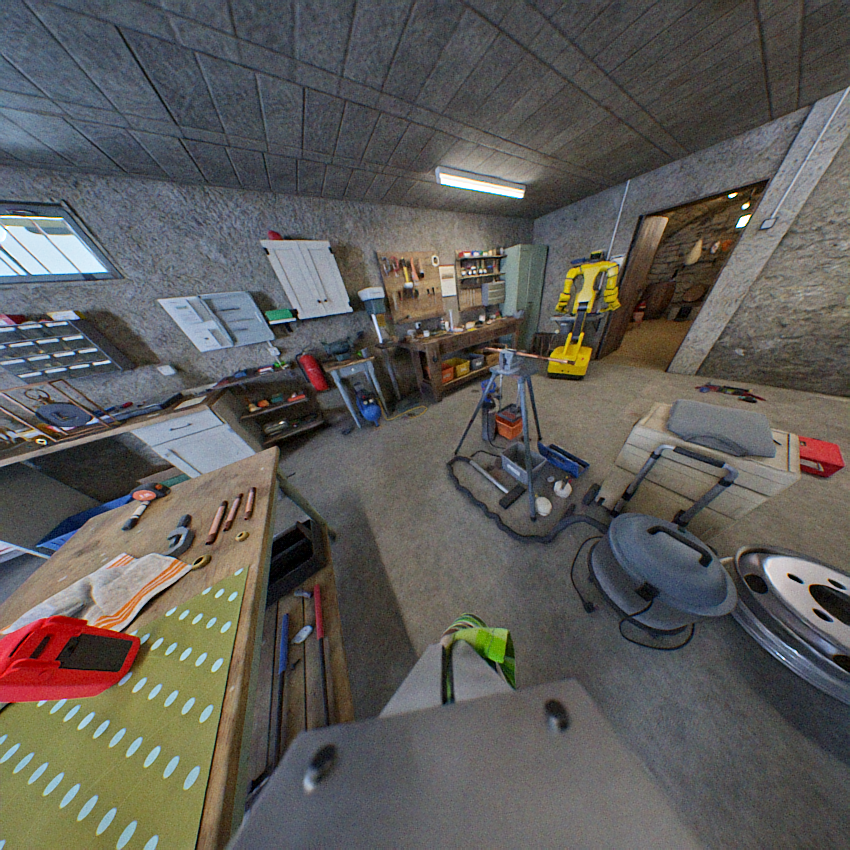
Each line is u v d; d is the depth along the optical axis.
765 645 0.745
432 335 2.650
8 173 1.088
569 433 1.937
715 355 2.402
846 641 0.627
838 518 1.071
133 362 1.568
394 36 0.794
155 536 0.613
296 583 0.953
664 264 5.349
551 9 0.783
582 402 2.383
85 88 0.809
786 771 0.567
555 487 1.390
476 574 1.061
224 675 0.348
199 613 0.429
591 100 1.219
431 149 1.428
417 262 2.481
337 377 2.105
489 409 1.771
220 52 0.764
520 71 0.994
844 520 1.060
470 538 1.221
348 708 0.649
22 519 1.327
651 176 2.252
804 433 1.582
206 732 0.300
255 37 0.738
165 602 0.457
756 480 0.700
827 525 1.051
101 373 1.417
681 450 0.780
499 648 0.102
